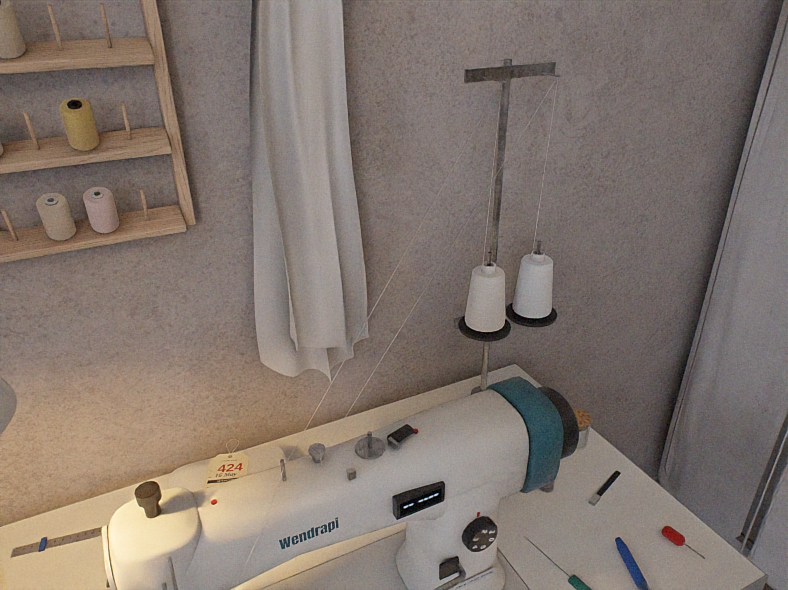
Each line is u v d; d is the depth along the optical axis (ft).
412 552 2.515
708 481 4.697
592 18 3.260
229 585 1.902
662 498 2.985
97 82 2.363
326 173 2.659
